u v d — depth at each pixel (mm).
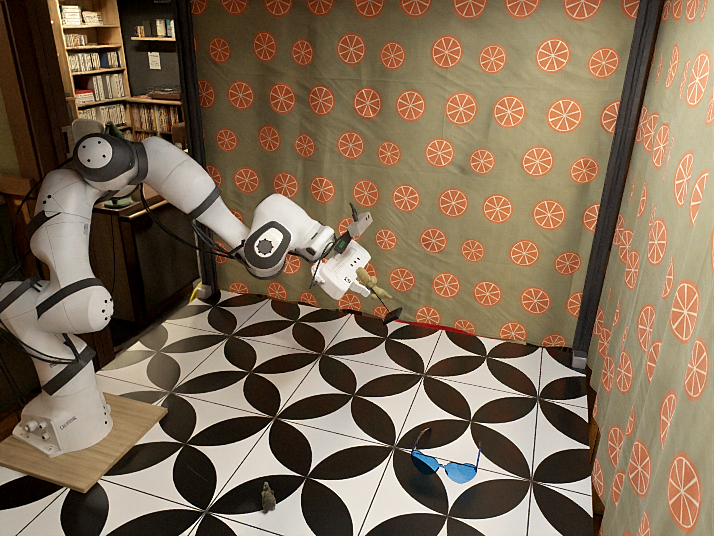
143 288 3340
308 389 1516
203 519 1121
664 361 798
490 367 1622
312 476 1229
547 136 1506
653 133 1243
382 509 1149
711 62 832
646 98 1341
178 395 1485
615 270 1411
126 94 7194
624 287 1272
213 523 1112
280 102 1713
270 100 1724
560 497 1184
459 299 1780
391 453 1297
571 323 1695
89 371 1260
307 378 1562
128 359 1637
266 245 1231
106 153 1158
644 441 848
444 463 1270
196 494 1179
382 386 1532
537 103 1478
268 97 1724
